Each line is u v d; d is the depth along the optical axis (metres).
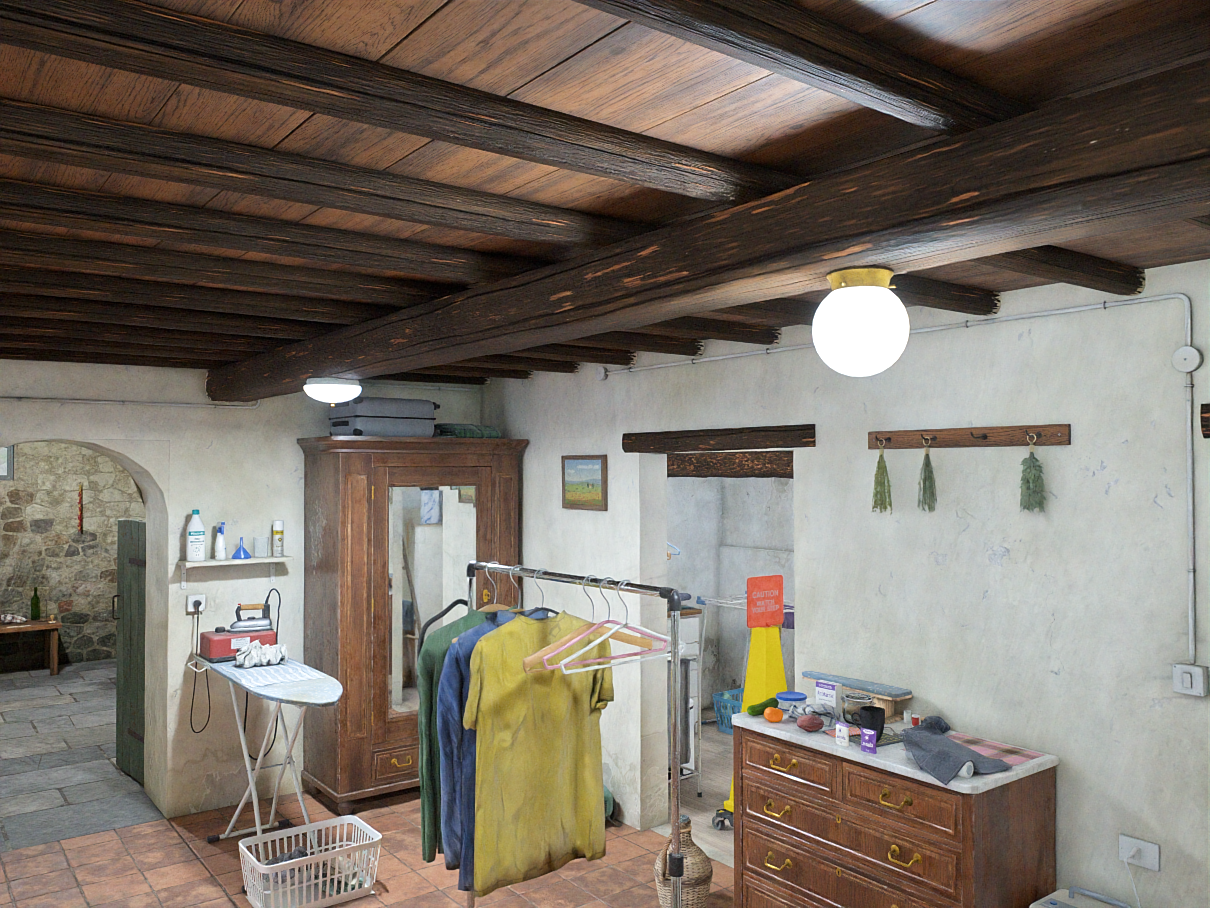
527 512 5.775
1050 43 1.388
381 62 1.443
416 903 4.072
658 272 2.165
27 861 4.518
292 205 2.221
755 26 1.218
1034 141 1.450
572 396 5.403
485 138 1.566
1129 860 2.962
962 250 1.686
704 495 7.418
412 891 4.188
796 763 3.403
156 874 4.369
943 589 3.502
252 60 1.332
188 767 5.133
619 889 4.203
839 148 1.840
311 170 1.872
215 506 5.237
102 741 6.509
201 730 5.092
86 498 9.242
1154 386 2.927
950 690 3.475
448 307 2.972
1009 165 1.483
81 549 9.215
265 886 4.187
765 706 3.660
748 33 1.217
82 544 9.221
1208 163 1.272
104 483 9.341
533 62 1.444
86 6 1.211
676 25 1.173
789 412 4.106
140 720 5.597
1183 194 1.335
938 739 3.310
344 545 5.086
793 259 1.855
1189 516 2.827
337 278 2.948
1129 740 2.976
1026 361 3.255
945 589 3.495
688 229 2.083
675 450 4.685
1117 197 1.381
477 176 2.001
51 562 9.060
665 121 1.692
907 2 1.259
